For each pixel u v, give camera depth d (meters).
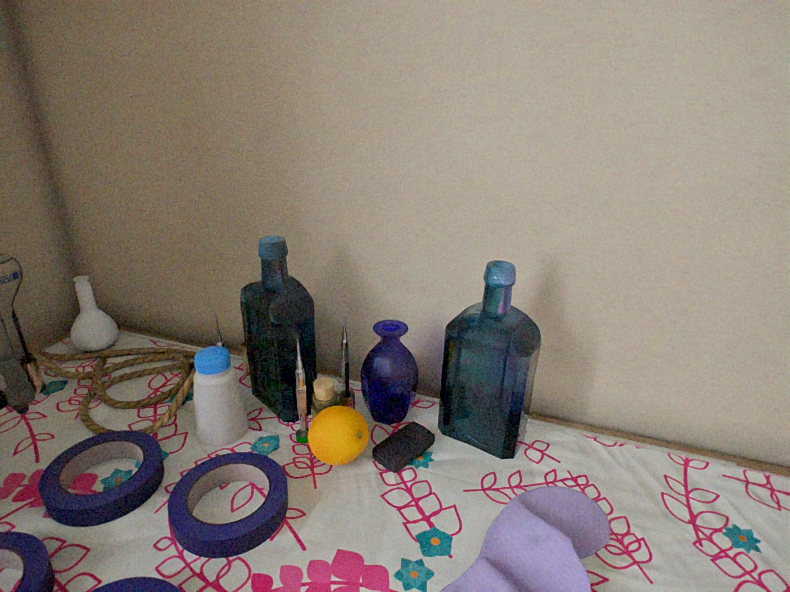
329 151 0.621
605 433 0.632
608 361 0.616
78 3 0.648
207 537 0.446
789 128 0.469
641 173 0.523
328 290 0.703
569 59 0.503
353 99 0.586
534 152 0.548
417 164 0.593
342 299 0.702
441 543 0.478
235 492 0.527
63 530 0.477
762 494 0.545
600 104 0.510
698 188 0.512
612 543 0.483
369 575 0.446
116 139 0.714
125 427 0.613
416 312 0.673
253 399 0.672
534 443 0.610
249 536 0.456
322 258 0.685
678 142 0.502
